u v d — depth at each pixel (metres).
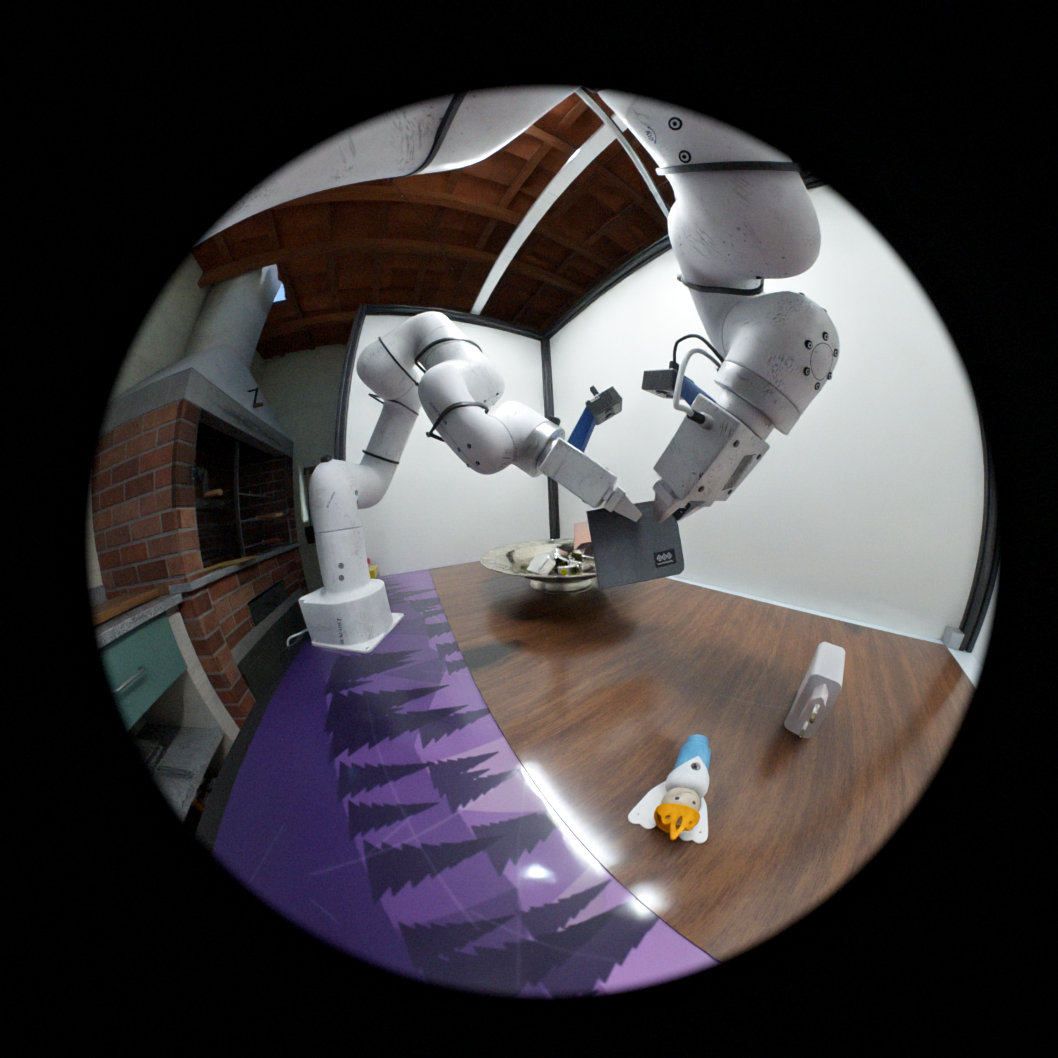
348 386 0.463
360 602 0.270
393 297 1.043
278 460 0.939
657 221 0.489
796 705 0.094
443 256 0.809
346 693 0.176
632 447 0.577
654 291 0.372
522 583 0.543
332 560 0.255
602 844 0.063
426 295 1.157
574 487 0.249
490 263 0.900
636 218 0.545
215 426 0.321
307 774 0.071
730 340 0.112
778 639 0.211
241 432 0.481
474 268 0.998
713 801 0.070
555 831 0.076
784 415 0.098
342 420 0.477
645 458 0.549
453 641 0.307
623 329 0.496
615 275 0.415
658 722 0.153
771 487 0.307
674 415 0.454
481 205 0.427
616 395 0.240
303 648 0.231
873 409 0.102
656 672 0.218
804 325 0.051
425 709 0.179
